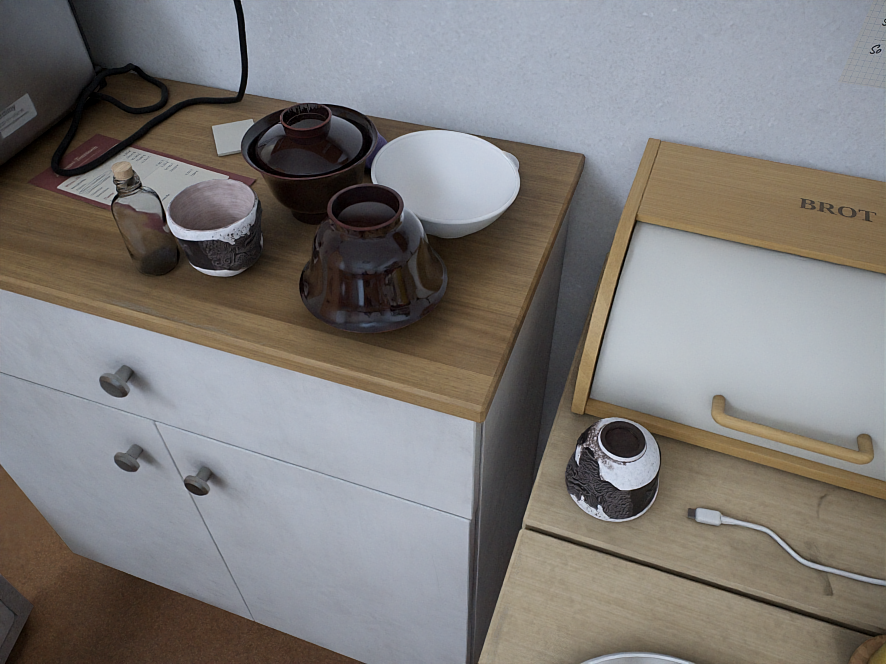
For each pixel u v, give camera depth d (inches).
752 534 23.03
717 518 23.14
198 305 24.26
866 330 22.23
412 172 27.25
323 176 24.05
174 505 36.30
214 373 25.89
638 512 23.15
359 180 25.99
